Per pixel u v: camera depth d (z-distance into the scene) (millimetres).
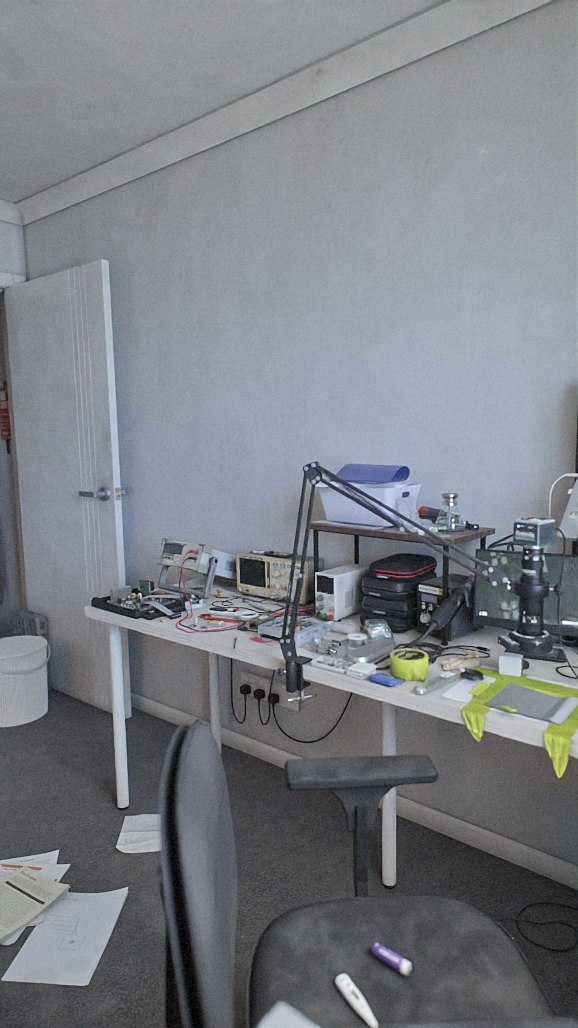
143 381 2813
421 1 1741
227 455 2539
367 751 2265
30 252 3254
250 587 2240
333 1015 962
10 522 3691
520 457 1813
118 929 1719
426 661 1481
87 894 1849
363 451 2139
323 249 2151
